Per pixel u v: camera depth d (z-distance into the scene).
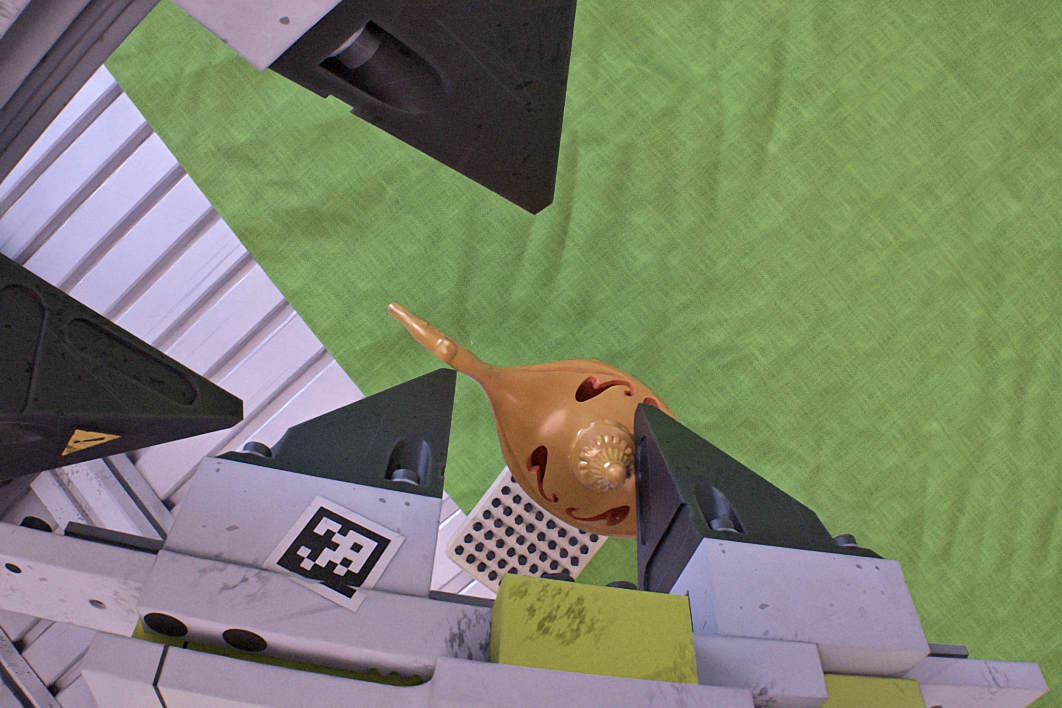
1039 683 0.134
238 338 0.418
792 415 0.402
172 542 0.109
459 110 0.094
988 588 0.396
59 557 0.112
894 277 0.399
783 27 0.403
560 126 0.108
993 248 0.396
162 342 0.429
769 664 0.115
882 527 0.399
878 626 0.125
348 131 0.415
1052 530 0.394
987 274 0.396
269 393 0.417
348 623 0.106
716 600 0.124
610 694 0.095
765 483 0.164
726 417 0.404
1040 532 0.394
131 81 0.422
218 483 0.120
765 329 0.403
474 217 0.411
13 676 0.409
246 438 0.430
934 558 0.398
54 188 0.425
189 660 0.096
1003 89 0.396
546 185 0.123
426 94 0.090
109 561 0.114
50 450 0.127
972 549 0.396
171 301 0.421
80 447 0.132
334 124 0.415
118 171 0.423
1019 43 0.395
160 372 0.144
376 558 0.116
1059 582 0.393
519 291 0.410
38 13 0.069
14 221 0.427
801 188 0.402
